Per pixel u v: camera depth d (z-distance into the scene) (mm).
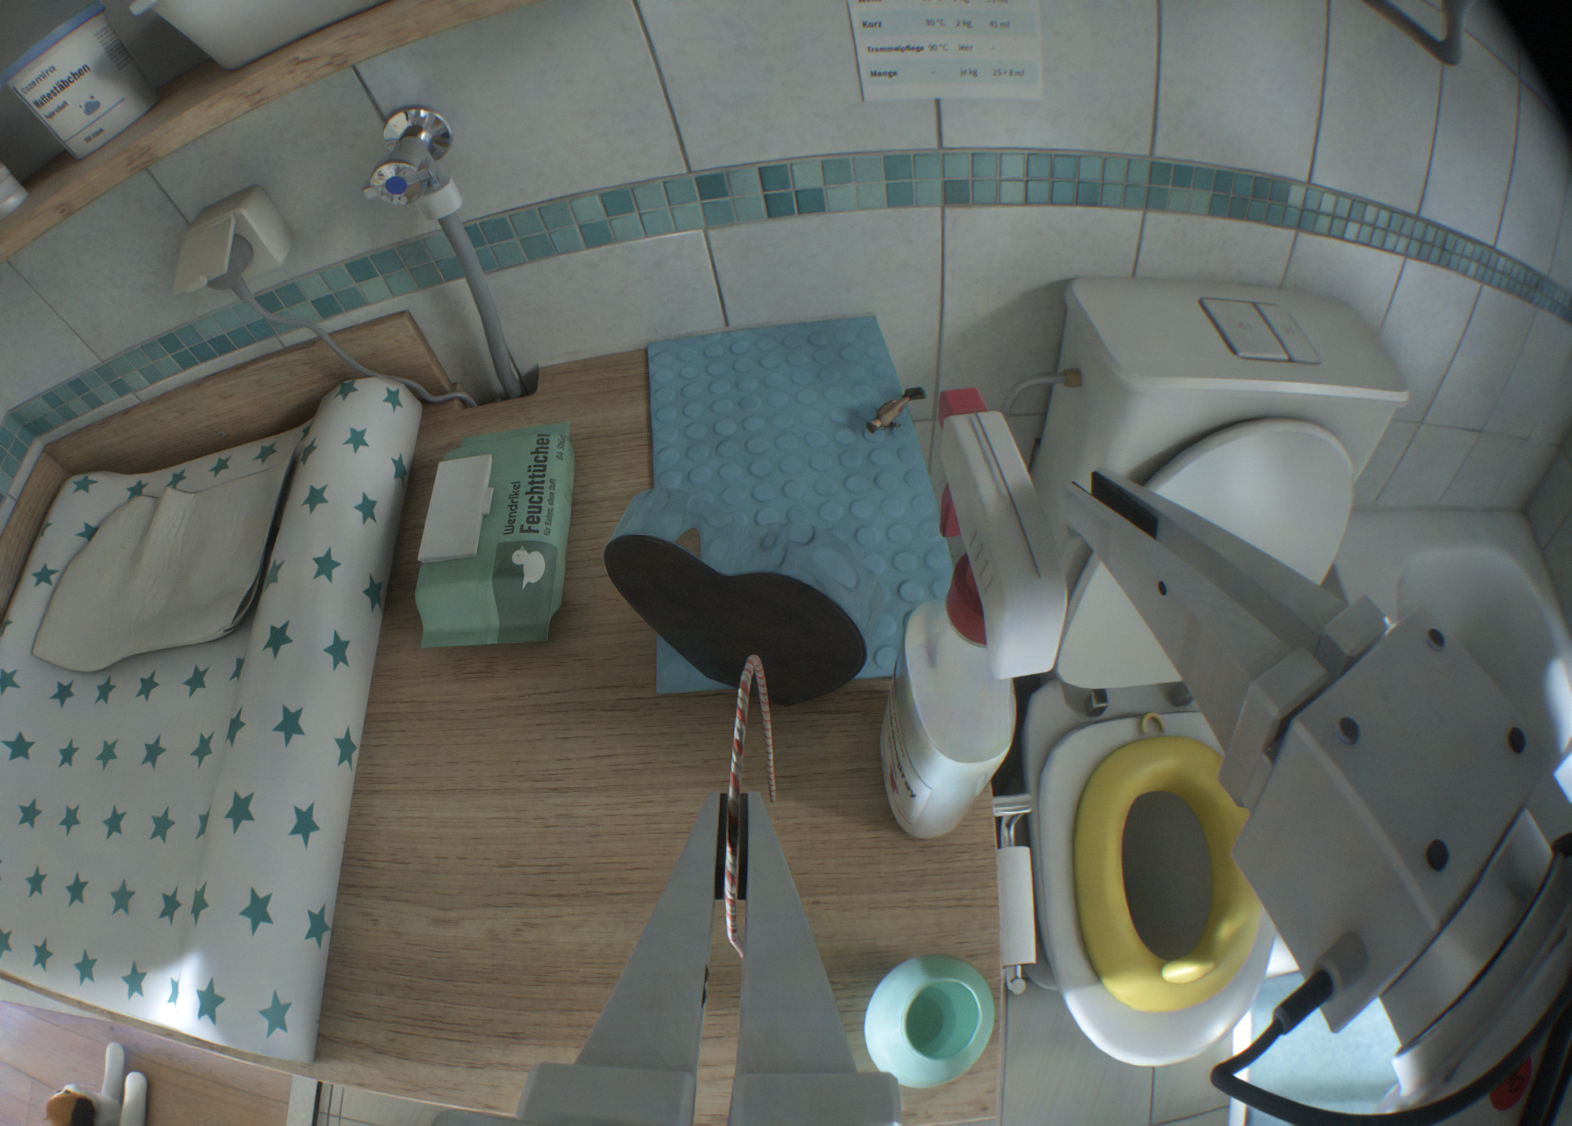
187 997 438
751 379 571
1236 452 381
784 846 413
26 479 816
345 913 503
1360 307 292
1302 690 91
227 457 757
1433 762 54
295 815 484
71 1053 1600
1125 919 601
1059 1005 904
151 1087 1478
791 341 574
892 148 411
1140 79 268
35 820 629
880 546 465
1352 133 165
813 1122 81
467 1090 416
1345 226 242
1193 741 636
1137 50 249
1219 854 580
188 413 754
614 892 441
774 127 424
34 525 805
